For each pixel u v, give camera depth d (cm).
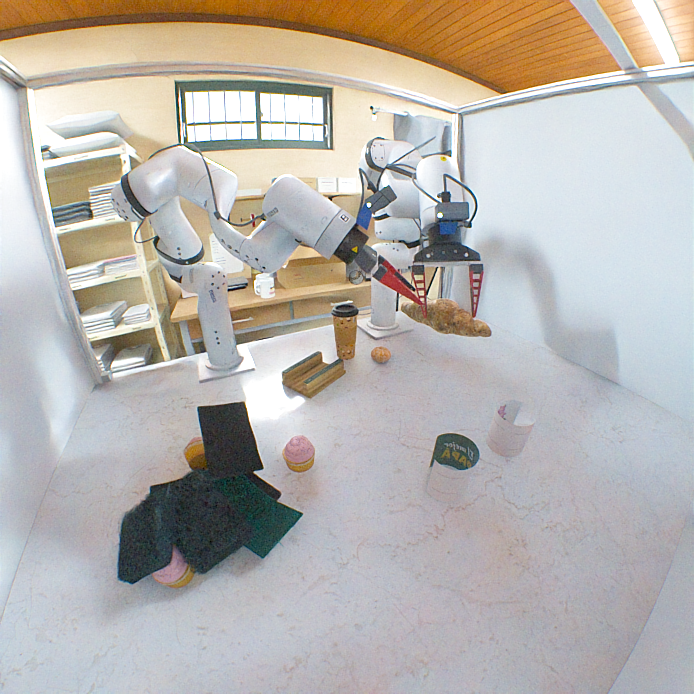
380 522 40.6
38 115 94.8
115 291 159.3
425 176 41.4
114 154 109.1
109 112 93.2
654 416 54.5
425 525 39.6
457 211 33.4
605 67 130.1
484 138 90.9
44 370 48.7
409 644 24.2
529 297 94.4
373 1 111.8
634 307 61.4
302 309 160.6
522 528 36.7
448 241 40.9
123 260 126.7
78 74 41.3
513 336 102.2
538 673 18.7
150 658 20.3
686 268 46.6
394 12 121.2
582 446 50.2
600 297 70.4
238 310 144.8
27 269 45.9
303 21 130.0
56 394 51.7
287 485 47.4
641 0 60.5
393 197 36.2
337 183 181.6
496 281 106.5
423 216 42.6
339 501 44.5
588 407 61.5
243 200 171.8
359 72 164.1
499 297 107.0
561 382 72.7
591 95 53.1
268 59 138.4
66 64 89.7
